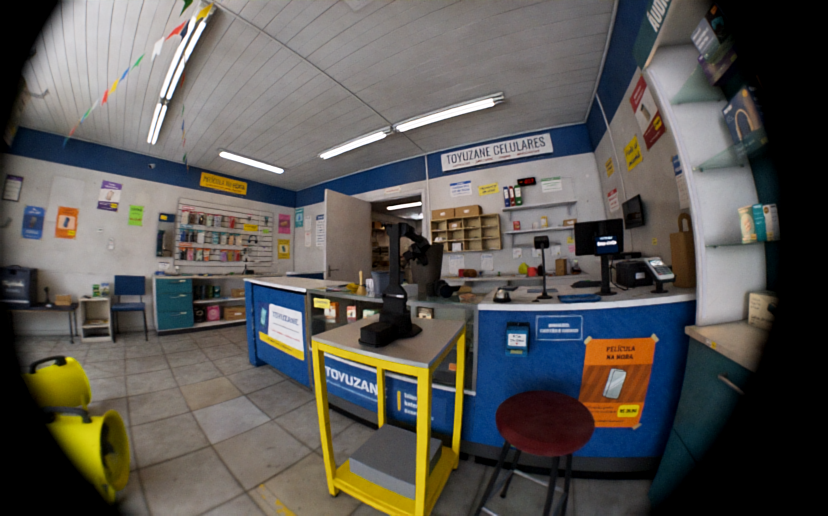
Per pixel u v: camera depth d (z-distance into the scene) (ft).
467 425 2.999
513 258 8.569
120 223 7.261
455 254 9.909
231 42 4.091
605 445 1.816
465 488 2.349
